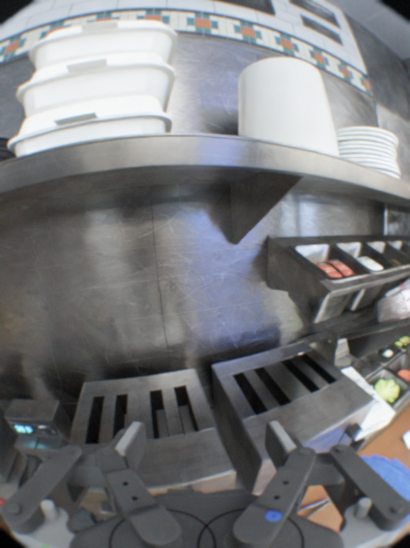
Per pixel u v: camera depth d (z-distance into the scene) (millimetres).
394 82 562
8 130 312
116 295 508
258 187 384
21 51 227
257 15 363
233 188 497
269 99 271
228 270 571
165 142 179
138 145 173
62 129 176
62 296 469
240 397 424
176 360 600
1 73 232
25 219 395
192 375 505
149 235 494
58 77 146
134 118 195
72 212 429
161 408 478
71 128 179
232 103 454
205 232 529
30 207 393
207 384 655
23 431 339
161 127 217
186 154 187
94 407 405
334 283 391
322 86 261
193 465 270
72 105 175
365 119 569
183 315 569
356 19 397
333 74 488
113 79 175
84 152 161
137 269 507
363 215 665
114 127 194
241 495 54
